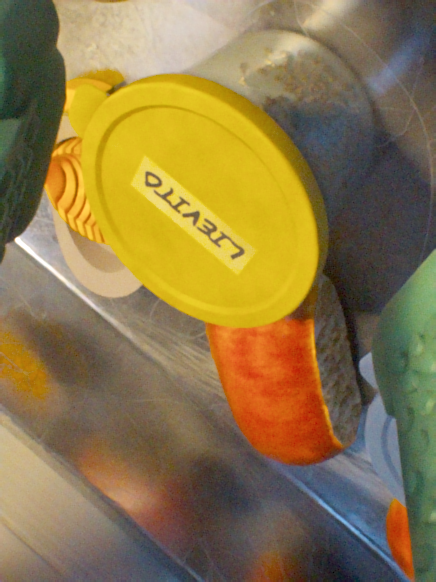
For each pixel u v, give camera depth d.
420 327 0.088
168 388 0.478
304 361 0.339
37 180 0.078
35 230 0.472
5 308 0.459
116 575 0.422
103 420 0.447
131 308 0.466
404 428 0.085
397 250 0.325
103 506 0.427
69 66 0.366
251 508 0.457
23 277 0.476
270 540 0.451
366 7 0.267
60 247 0.468
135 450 0.446
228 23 0.302
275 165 0.229
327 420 0.361
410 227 0.314
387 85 0.281
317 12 0.278
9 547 0.406
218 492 0.454
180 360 0.472
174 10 0.312
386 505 0.446
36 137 0.071
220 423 0.480
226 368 0.356
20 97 0.065
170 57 0.329
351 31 0.275
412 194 0.304
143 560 0.433
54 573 0.409
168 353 0.475
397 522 0.390
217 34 0.308
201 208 0.261
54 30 0.068
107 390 0.459
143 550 0.436
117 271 0.405
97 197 0.286
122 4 0.325
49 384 0.445
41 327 0.463
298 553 0.455
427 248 0.316
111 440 0.442
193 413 0.476
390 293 0.343
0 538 0.407
